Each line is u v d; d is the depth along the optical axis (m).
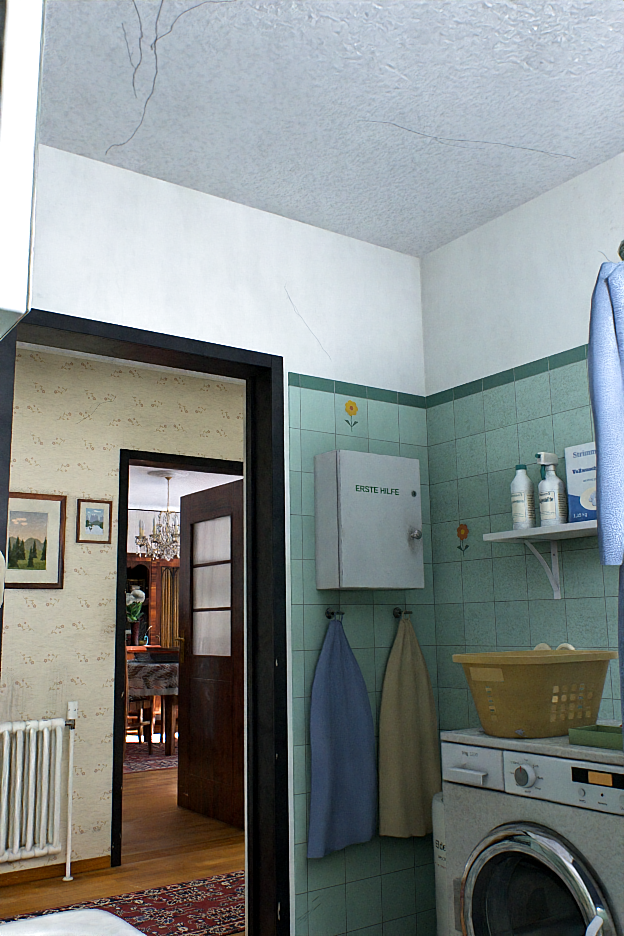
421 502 3.227
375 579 2.848
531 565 2.820
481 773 2.088
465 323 3.191
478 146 2.634
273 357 2.934
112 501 4.379
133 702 7.394
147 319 2.690
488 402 3.048
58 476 4.237
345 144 2.612
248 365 2.890
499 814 2.055
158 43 2.139
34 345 4.271
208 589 5.383
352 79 2.297
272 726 2.715
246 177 2.796
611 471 1.518
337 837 2.714
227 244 2.913
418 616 3.127
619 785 1.791
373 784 2.811
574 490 2.554
